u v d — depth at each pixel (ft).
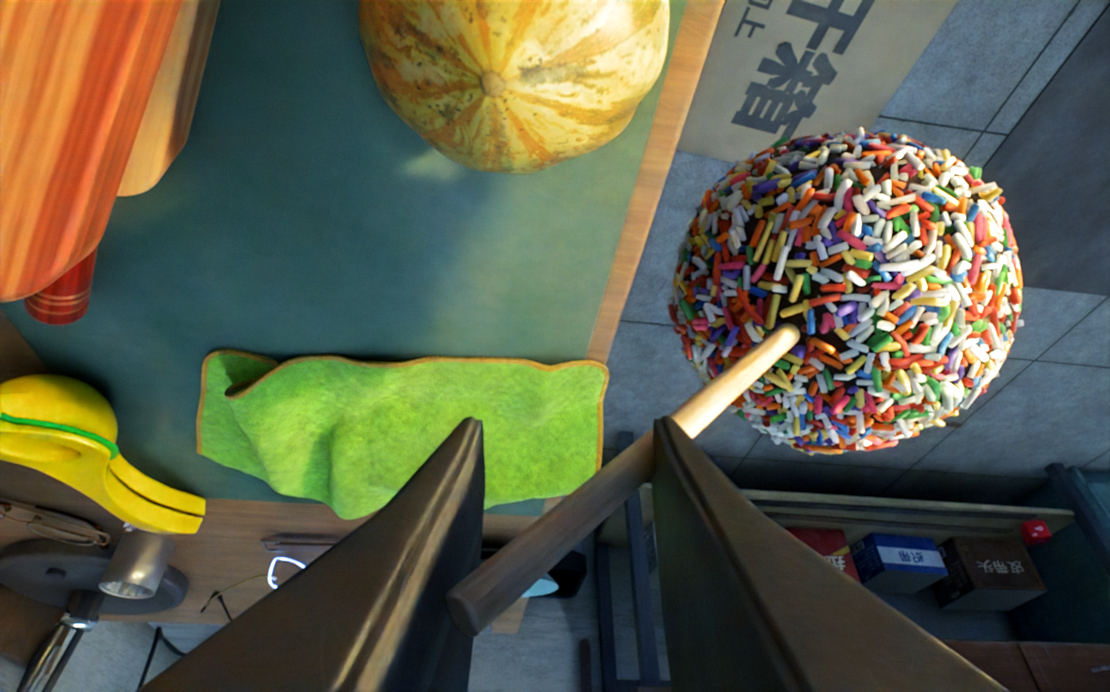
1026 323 5.064
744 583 0.174
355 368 1.207
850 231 0.439
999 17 3.236
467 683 0.259
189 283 1.059
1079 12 3.222
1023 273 4.619
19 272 0.573
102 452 1.200
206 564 2.020
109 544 1.795
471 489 0.264
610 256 1.026
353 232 0.980
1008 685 5.007
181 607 2.335
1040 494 7.225
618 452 6.532
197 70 0.743
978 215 0.437
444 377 1.258
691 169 3.911
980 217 0.436
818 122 3.659
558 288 1.080
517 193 0.928
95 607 1.981
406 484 0.231
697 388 5.685
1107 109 3.624
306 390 1.268
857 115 3.628
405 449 1.371
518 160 0.614
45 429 1.106
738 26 3.237
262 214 0.951
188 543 1.892
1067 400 5.912
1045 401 5.920
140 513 1.410
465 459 0.254
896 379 0.454
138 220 0.957
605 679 5.968
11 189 0.542
